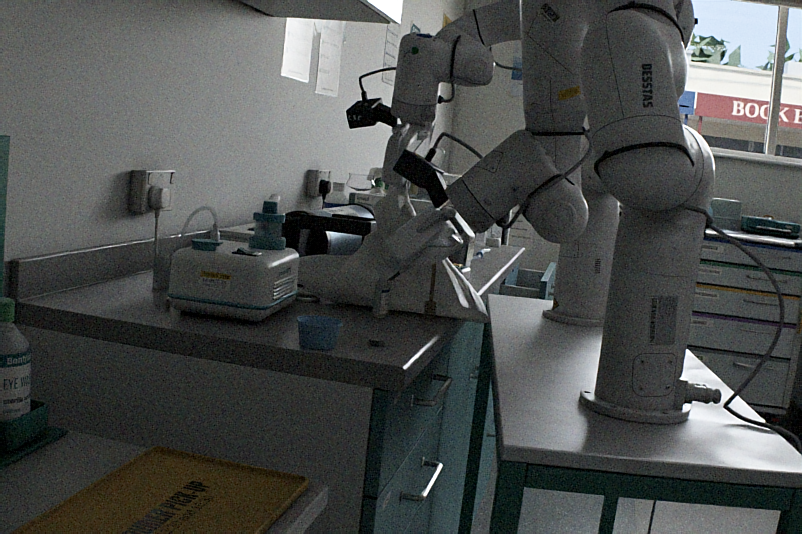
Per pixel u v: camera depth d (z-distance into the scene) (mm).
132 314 1244
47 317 1228
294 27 2247
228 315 1260
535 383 1044
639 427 896
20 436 976
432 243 1126
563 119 1134
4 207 1048
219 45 1835
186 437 1195
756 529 2961
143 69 1541
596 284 1466
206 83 1801
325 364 1136
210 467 1014
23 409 993
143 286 1472
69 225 1380
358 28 2814
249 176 2099
